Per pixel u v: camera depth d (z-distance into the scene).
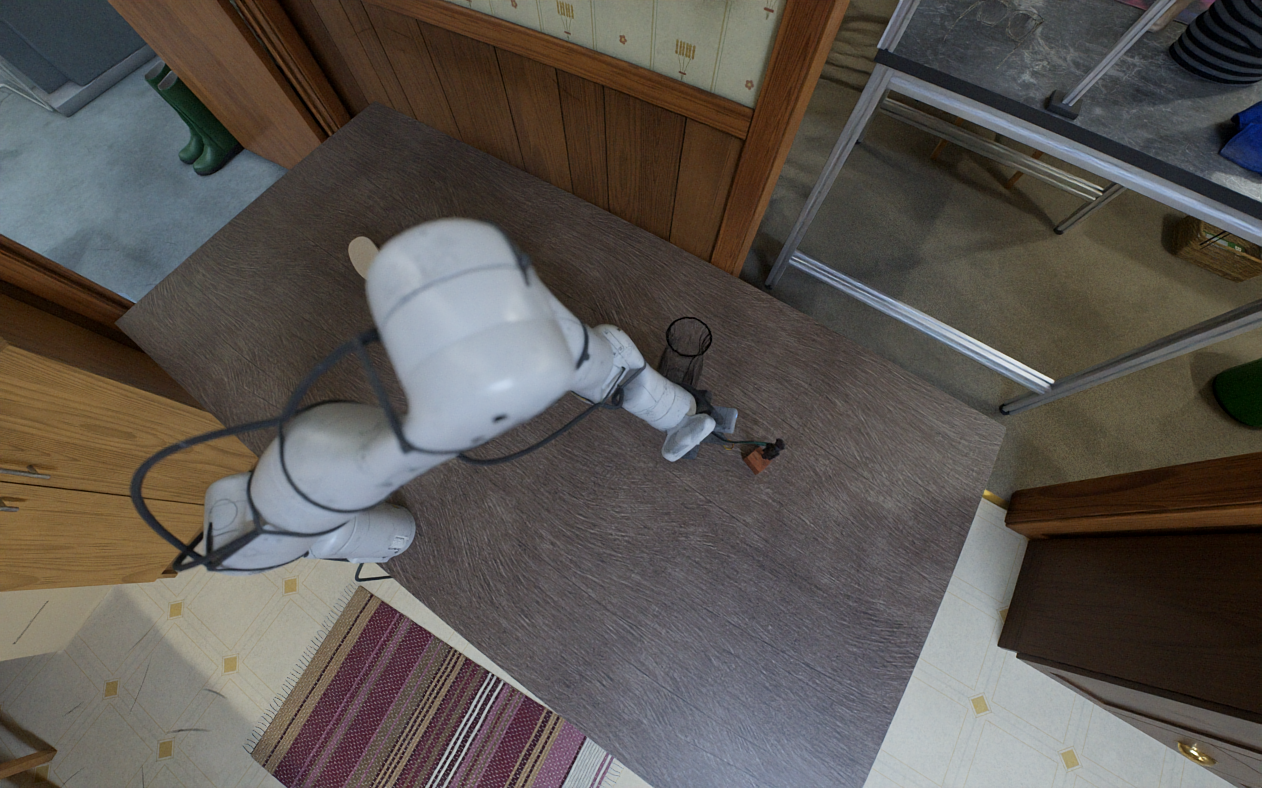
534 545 0.695
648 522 0.704
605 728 0.604
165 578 1.348
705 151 0.845
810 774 0.578
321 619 1.303
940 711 1.184
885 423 0.753
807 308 1.653
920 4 0.893
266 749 1.176
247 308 0.864
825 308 1.652
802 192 1.858
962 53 0.831
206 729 1.197
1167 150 0.733
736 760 0.586
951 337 1.354
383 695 1.224
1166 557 0.941
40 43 1.990
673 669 0.629
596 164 1.046
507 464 0.741
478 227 0.199
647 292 0.854
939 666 1.225
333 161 1.006
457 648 1.272
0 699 1.224
